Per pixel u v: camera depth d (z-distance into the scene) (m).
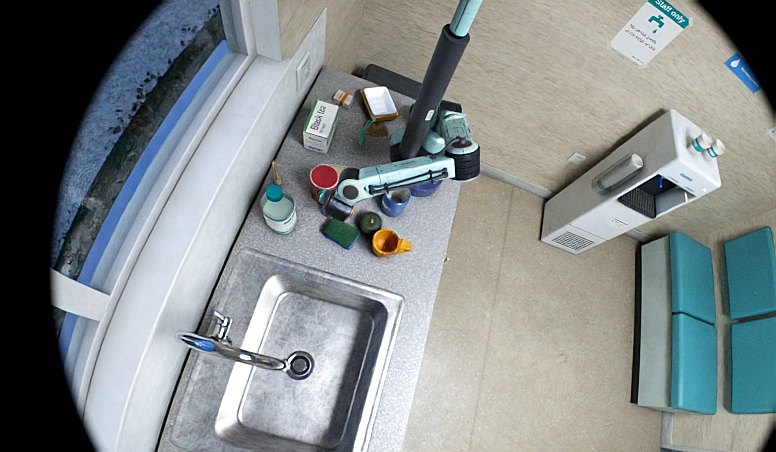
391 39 1.551
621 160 1.712
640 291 2.443
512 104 1.763
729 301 1.989
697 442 1.944
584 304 2.313
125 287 0.563
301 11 0.786
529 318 2.148
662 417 2.258
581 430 2.044
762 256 1.828
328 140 0.998
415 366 0.946
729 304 1.983
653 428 2.218
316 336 1.047
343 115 1.099
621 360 2.284
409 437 1.735
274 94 0.778
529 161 2.150
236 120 0.717
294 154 1.010
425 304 1.005
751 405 1.629
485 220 2.253
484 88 1.709
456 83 1.720
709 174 1.377
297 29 0.811
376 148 1.102
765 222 1.909
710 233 2.327
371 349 1.030
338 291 0.959
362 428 0.858
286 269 0.910
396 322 0.960
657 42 1.233
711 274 2.187
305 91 1.070
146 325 0.559
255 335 0.915
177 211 0.629
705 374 1.914
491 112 1.850
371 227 0.971
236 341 0.823
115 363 0.524
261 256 0.898
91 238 1.664
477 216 2.243
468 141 0.614
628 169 1.551
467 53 1.539
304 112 1.059
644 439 2.171
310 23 0.880
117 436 0.492
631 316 2.421
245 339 0.838
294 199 0.972
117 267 0.544
